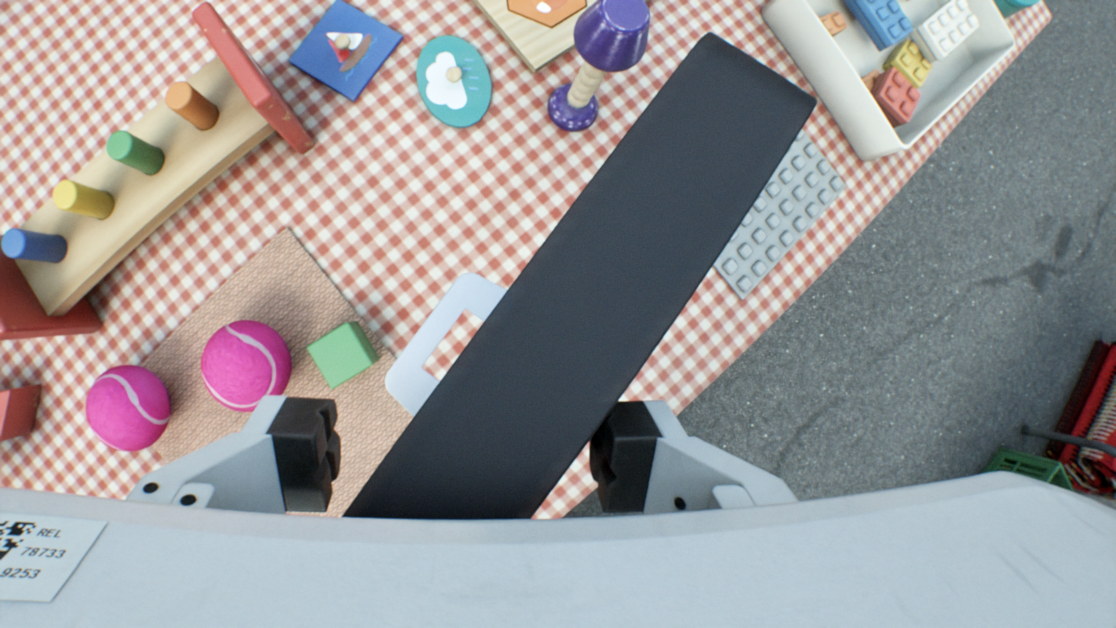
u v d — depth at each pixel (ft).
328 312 1.400
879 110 1.416
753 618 0.173
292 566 0.182
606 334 0.293
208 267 1.362
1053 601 0.169
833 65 1.453
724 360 1.566
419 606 0.173
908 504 0.230
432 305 1.450
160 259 1.340
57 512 0.183
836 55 1.417
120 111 1.312
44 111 1.275
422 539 0.204
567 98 1.433
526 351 0.294
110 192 1.113
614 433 0.342
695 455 0.318
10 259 1.062
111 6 1.298
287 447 0.315
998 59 1.498
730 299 1.568
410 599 0.176
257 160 1.376
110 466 1.321
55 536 0.171
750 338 1.578
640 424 0.353
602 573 0.193
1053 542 0.198
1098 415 4.409
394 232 1.434
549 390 0.291
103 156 1.108
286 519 0.208
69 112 1.288
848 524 0.218
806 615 0.173
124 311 1.326
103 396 1.120
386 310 1.432
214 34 0.992
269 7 1.371
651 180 0.303
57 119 1.282
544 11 1.440
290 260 1.384
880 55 1.634
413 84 1.434
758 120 0.304
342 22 1.380
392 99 1.426
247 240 1.377
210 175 1.177
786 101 0.305
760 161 0.301
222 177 1.364
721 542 0.210
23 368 1.277
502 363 0.294
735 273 1.555
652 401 0.382
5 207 1.261
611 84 1.511
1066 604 0.168
